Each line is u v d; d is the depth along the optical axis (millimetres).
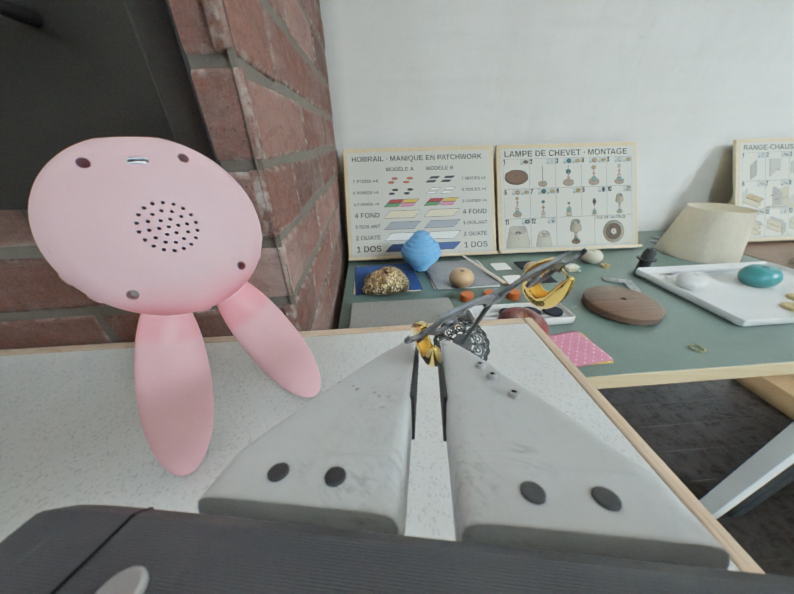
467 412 74
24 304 284
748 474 750
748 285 611
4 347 311
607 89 772
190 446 171
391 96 743
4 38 151
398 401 81
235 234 163
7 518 158
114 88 165
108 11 149
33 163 182
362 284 661
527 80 748
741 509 834
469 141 813
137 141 136
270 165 267
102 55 158
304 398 228
